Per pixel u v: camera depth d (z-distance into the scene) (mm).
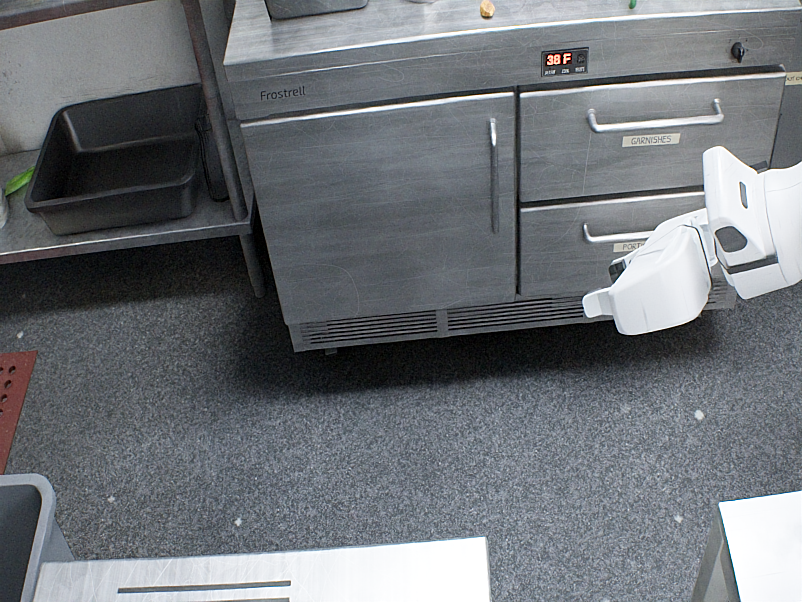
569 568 1958
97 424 2341
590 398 2228
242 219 2365
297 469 2194
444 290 2052
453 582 642
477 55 1665
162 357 2461
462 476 2133
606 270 2022
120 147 2621
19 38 2458
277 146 1786
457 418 2236
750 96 1723
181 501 2170
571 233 1949
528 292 2061
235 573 664
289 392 2341
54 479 2245
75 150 2616
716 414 2154
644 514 2015
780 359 2230
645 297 734
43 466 2273
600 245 1973
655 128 1712
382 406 2283
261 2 1773
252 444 2253
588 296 817
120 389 2407
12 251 2403
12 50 2482
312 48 1648
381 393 2308
